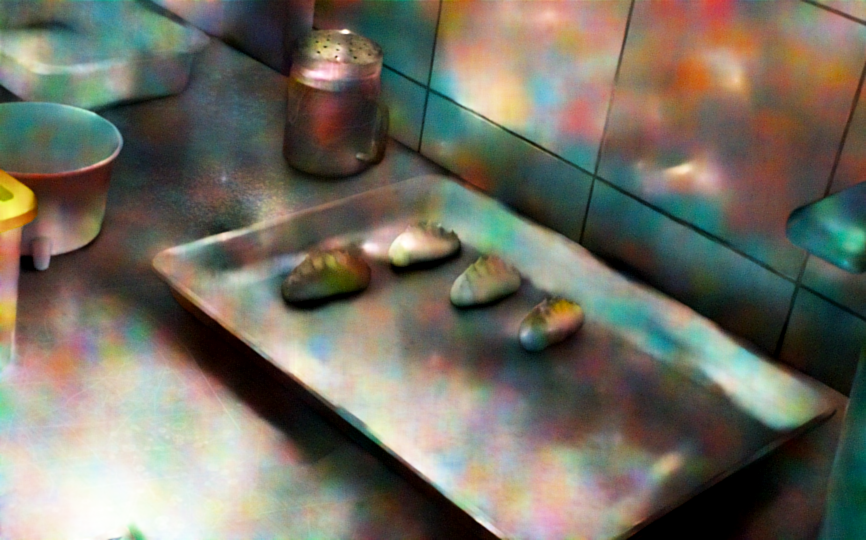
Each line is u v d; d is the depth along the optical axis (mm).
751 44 1009
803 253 1023
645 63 1082
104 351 832
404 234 959
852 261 530
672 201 1097
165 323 868
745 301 1072
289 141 1077
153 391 803
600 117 1128
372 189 1070
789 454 839
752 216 1047
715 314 1096
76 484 723
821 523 542
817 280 1021
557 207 1187
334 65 1030
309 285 896
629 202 1129
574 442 816
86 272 906
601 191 1147
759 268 1055
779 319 1054
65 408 778
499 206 1007
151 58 1106
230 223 992
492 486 769
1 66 1112
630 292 935
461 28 1214
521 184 1211
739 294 1074
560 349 904
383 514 737
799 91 991
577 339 918
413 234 959
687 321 907
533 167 1195
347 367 851
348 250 978
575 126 1149
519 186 1213
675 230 1103
